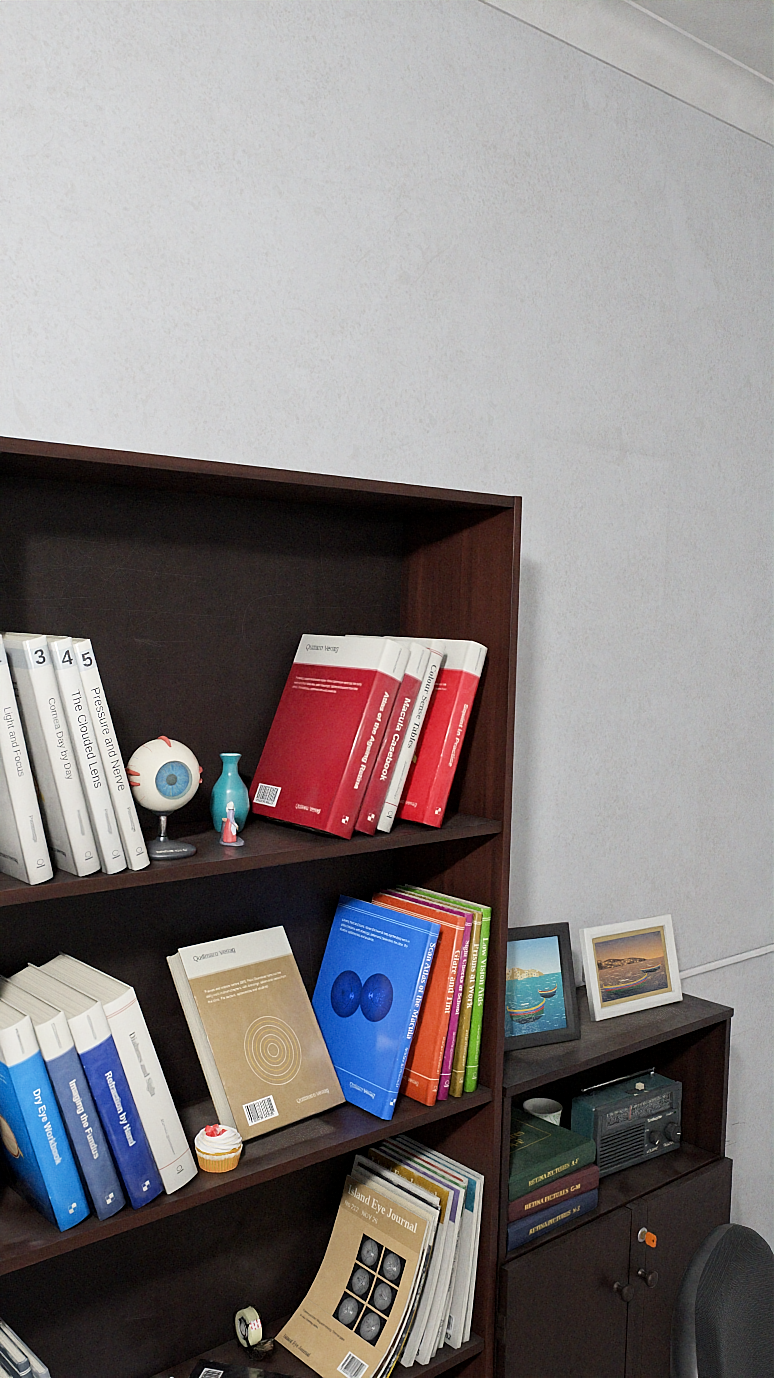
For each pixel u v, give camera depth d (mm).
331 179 2047
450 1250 1994
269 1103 1815
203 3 1865
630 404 2611
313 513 2028
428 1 2163
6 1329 1620
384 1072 1904
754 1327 1562
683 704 2810
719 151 2764
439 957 1976
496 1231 2042
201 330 1900
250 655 1962
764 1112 3163
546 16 2349
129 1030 1572
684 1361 1368
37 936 1749
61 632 1743
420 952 1923
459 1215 2003
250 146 1938
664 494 2711
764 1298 1600
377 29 2092
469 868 2052
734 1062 3052
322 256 2045
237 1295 2029
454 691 1925
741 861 3014
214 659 1917
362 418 2125
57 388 1749
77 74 1738
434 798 1895
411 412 2200
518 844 2466
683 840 2845
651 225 2619
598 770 2620
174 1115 1630
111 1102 1551
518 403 2382
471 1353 2027
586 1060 2167
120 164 1791
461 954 1974
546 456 2446
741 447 2898
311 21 2000
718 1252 1545
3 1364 1583
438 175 2206
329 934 2110
